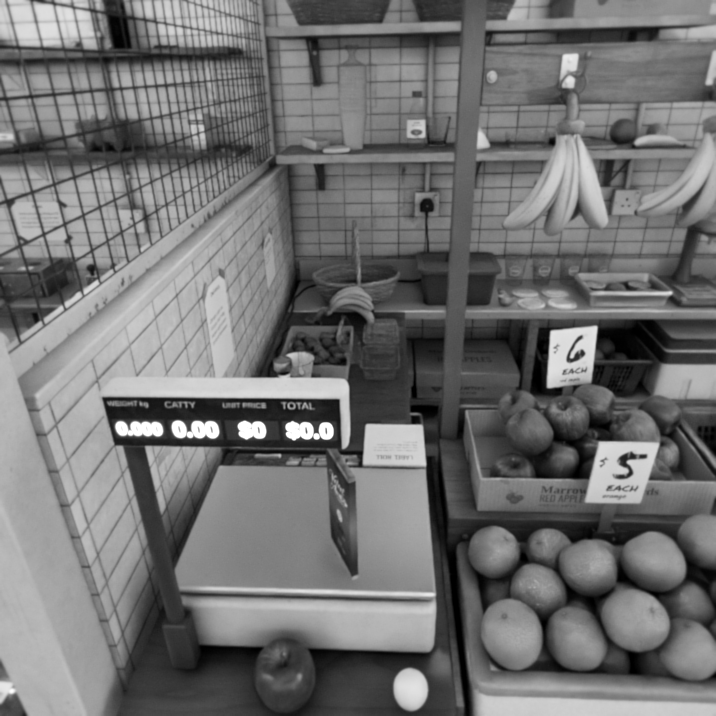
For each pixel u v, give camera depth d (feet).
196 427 1.899
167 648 2.678
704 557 2.581
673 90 2.738
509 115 6.304
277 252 6.107
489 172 6.593
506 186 6.655
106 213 7.058
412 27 5.099
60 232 7.196
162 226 7.096
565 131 2.681
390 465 3.234
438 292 6.303
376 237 7.016
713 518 2.644
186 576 2.510
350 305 5.842
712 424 3.528
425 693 2.327
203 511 2.877
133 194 6.931
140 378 1.935
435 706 2.409
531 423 3.086
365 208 6.860
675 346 6.409
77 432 2.221
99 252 7.298
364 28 5.124
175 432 1.913
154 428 1.910
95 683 2.430
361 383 4.872
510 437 3.150
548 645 2.422
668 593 2.587
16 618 2.090
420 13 5.345
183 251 3.454
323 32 5.155
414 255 7.096
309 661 2.391
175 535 3.241
